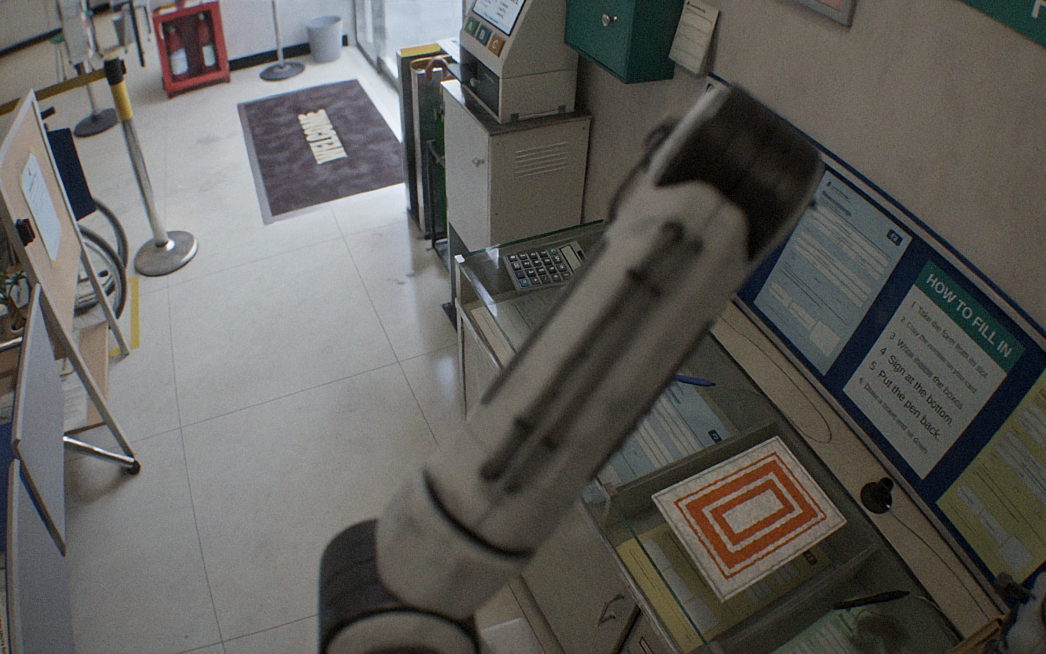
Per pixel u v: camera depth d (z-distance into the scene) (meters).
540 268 1.312
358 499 1.905
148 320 2.414
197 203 3.023
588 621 1.241
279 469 1.962
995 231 0.803
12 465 0.967
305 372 2.259
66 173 1.937
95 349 2.030
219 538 1.765
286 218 2.926
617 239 0.414
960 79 0.778
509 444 0.397
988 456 0.829
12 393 1.845
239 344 2.342
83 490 1.821
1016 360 0.791
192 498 1.854
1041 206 0.713
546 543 1.349
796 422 1.070
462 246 2.173
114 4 5.899
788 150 0.386
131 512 1.789
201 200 3.042
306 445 2.036
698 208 0.392
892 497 0.953
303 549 1.768
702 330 0.415
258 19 4.124
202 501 1.850
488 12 1.659
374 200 3.042
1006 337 0.806
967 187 0.830
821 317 1.109
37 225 1.474
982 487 0.834
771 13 1.087
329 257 2.726
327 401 2.171
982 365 0.843
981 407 0.843
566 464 0.406
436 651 0.419
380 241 2.813
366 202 3.029
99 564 1.640
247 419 2.095
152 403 2.112
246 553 1.739
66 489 1.814
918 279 0.939
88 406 1.846
